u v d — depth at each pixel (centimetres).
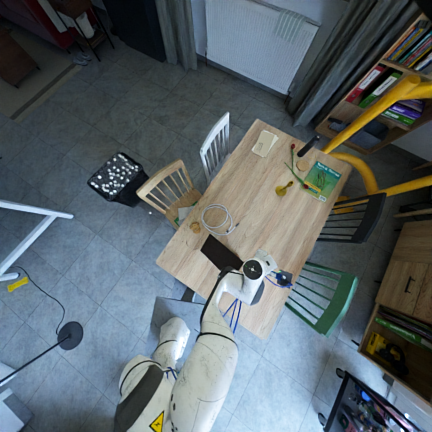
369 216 83.2
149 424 24.5
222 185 97.7
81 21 195.3
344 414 118.8
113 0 180.0
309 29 135.0
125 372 47.8
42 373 138.0
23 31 242.4
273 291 83.0
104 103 207.6
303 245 88.5
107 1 185.2
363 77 129.2
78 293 153.0
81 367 138.7
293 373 135.8
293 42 146.7
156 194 176.4
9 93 212.8
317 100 161.6
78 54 222.3
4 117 204.1
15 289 154.5
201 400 24.3
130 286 153.9
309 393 132.4
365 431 103.9
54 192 178.4
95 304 150.5
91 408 131.8
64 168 185.5
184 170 99.6
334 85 143.0
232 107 203.6
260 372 136.3
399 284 129.0
